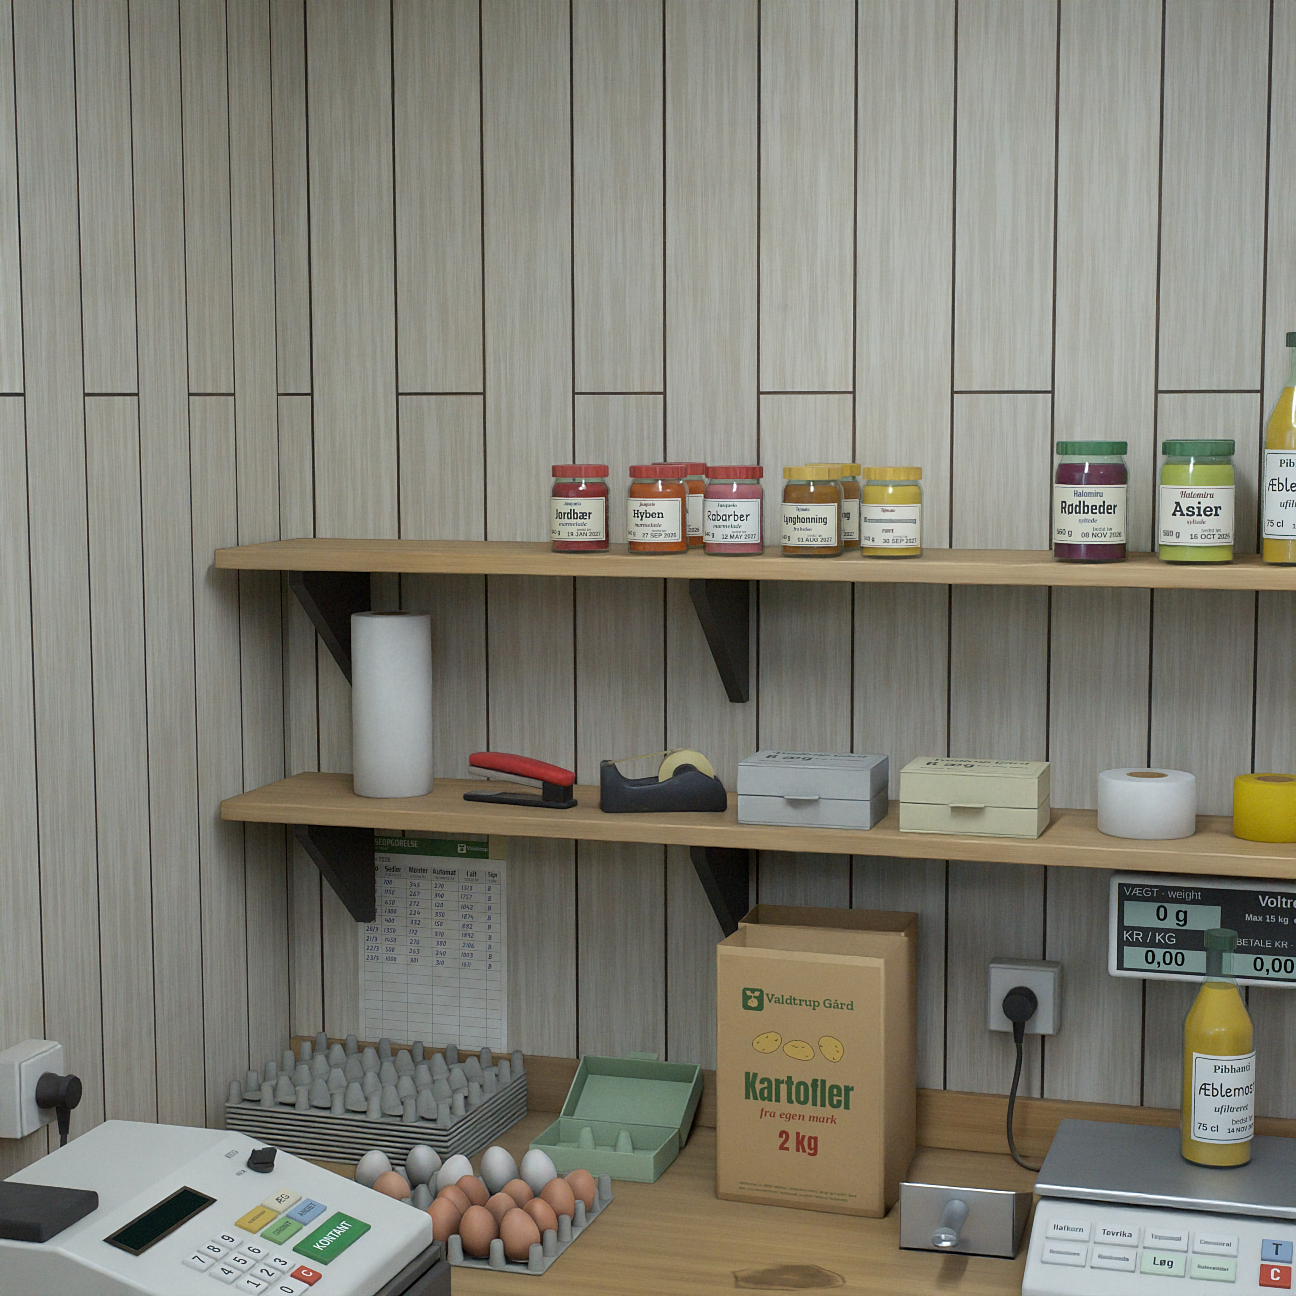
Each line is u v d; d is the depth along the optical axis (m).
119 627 2.673
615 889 2.997
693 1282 2.452
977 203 2.774
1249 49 2.666
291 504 3.074
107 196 2.621
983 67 2.755
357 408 3.033
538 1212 2.522
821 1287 2.437
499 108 2.935
